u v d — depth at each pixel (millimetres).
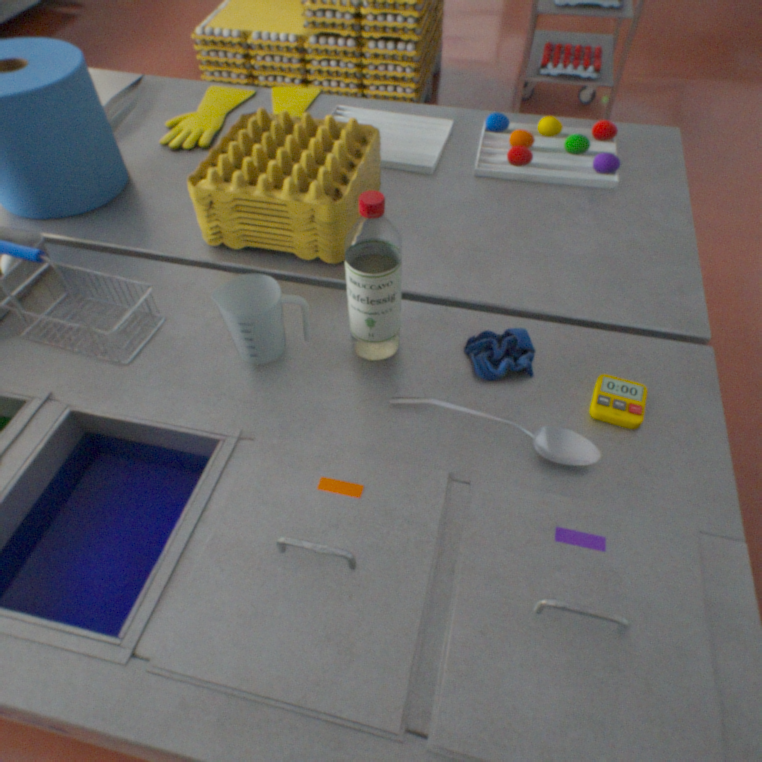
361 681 627
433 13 3192
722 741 594
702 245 2535
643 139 1375
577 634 655
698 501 768
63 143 1108
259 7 3208
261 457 811
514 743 590
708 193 2788
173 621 670
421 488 776
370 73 2977
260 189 1022
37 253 789
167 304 1029
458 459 814
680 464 805
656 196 1224
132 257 1115
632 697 615
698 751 585
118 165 1243
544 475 796
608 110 2865
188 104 1522
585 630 658
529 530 736
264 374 920
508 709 609
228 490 787
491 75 3665
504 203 1217
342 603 680
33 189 1145
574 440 820
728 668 640
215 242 1118
